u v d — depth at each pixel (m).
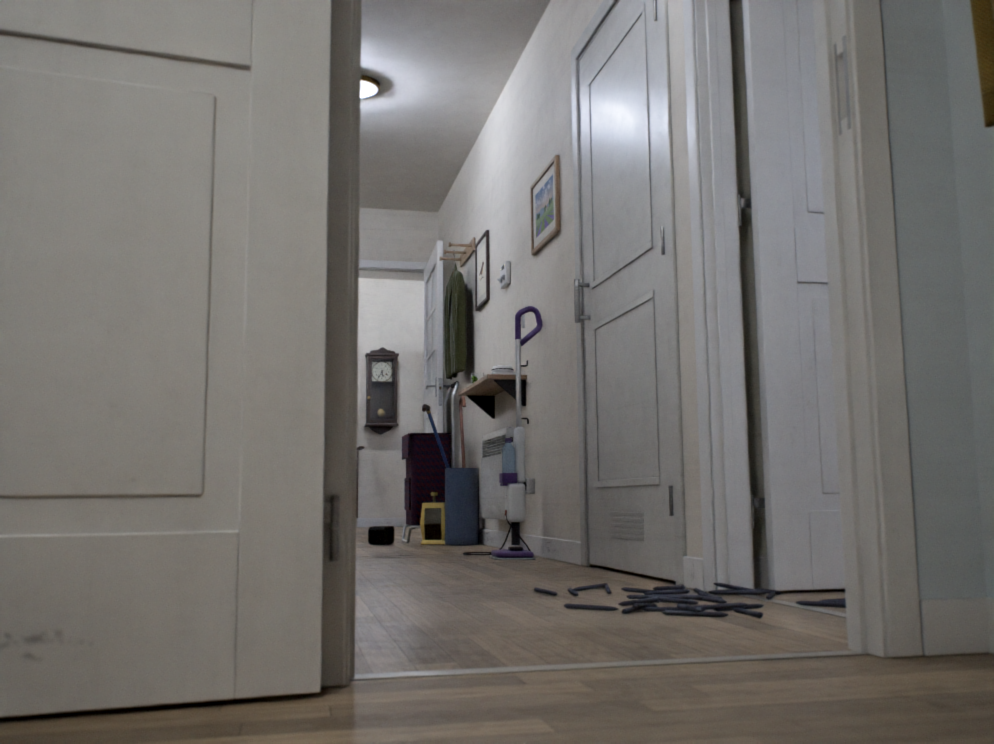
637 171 3.248
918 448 1.605
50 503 1.186
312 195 1.346
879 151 1.651
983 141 1.627
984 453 1.610
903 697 1.238
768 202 2.725
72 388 1.207
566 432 4.007
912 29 1.714
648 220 3.125
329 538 1.366
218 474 1.261
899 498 1.572
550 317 4.287
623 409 3.336
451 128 5.894
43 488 1.181
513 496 4.225
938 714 1.140
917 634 1.547
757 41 2.787
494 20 4.571
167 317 1.258
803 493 2.628
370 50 4.864
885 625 1.549
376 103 5.513
